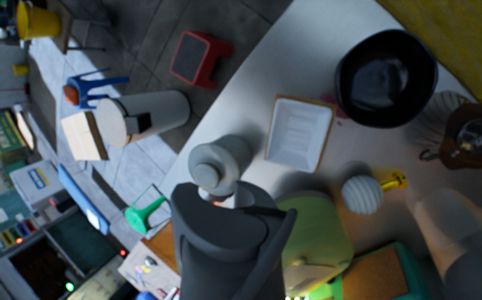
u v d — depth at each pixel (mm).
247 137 366
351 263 355
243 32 1042
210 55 981
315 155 284
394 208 308
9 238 2189
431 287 273
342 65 195
